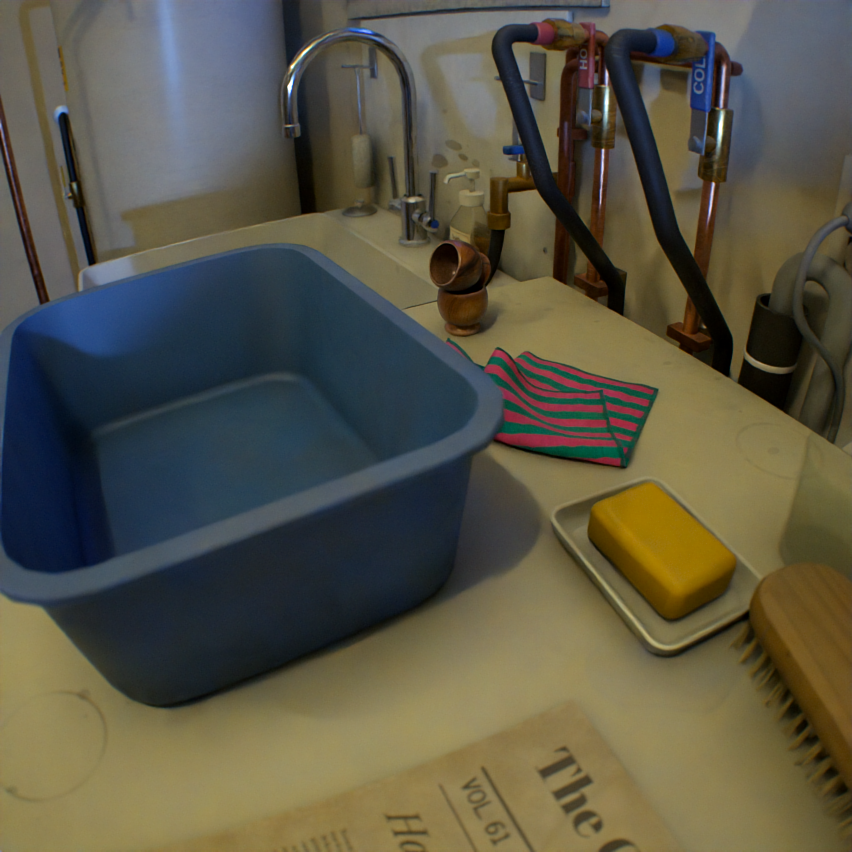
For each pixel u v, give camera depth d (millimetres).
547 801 245
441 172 1013
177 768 261
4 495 254
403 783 255
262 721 286
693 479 426
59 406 448
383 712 291
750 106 497
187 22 1012
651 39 409
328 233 1228
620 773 254
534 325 626
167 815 241
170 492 425
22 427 335
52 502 342
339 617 308
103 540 385
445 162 991
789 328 490
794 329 490
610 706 288
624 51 401
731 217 566
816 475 423
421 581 327
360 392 442
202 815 242
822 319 508
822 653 249
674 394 517
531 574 363
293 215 1423
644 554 328
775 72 459
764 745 259
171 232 1228
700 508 402
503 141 837
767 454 446
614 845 225
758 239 546
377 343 399
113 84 1045
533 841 230
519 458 452
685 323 601
